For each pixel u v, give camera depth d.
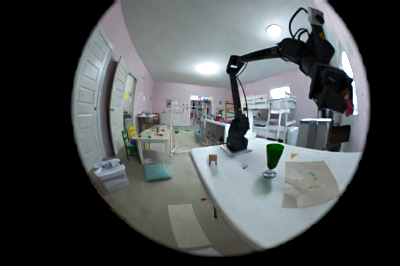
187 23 1.324
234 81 0.566
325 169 0.126
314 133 0.574
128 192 0.320
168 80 4.874
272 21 1.115
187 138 3.036
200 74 4.290
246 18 1.204
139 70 2.359
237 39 1.901
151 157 1.338
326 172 0.109
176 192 0.686
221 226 0.301
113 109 0.923
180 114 5.516
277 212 0.081
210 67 3.567
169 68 3.385
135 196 0.338
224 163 0.363
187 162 1.468
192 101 6.327
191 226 0.263
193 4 0.861
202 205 0.564
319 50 0.079
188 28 1.479
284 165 0.282
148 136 1.179
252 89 5.211
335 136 0.560
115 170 0.352
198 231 0.217
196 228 0.250
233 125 0.478
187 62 3.065
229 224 0.083
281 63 2.702
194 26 1.444
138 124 2.658
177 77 4.524
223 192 0.188
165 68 3.331
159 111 4.901
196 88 6.056
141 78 2.697
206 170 0.303
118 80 1.083
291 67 2.791
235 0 0.801
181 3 0.779
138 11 0.520
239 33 1.678
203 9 1.012
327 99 0.076
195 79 4.988
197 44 2.104
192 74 4.251
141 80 2.733
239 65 0.530
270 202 0.122
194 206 0.533
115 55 0.814
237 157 0.420
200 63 3.208
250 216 0.093
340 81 0.053
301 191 0.110
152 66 2.945
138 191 0.439
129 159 0.959
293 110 2.988
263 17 1.082
